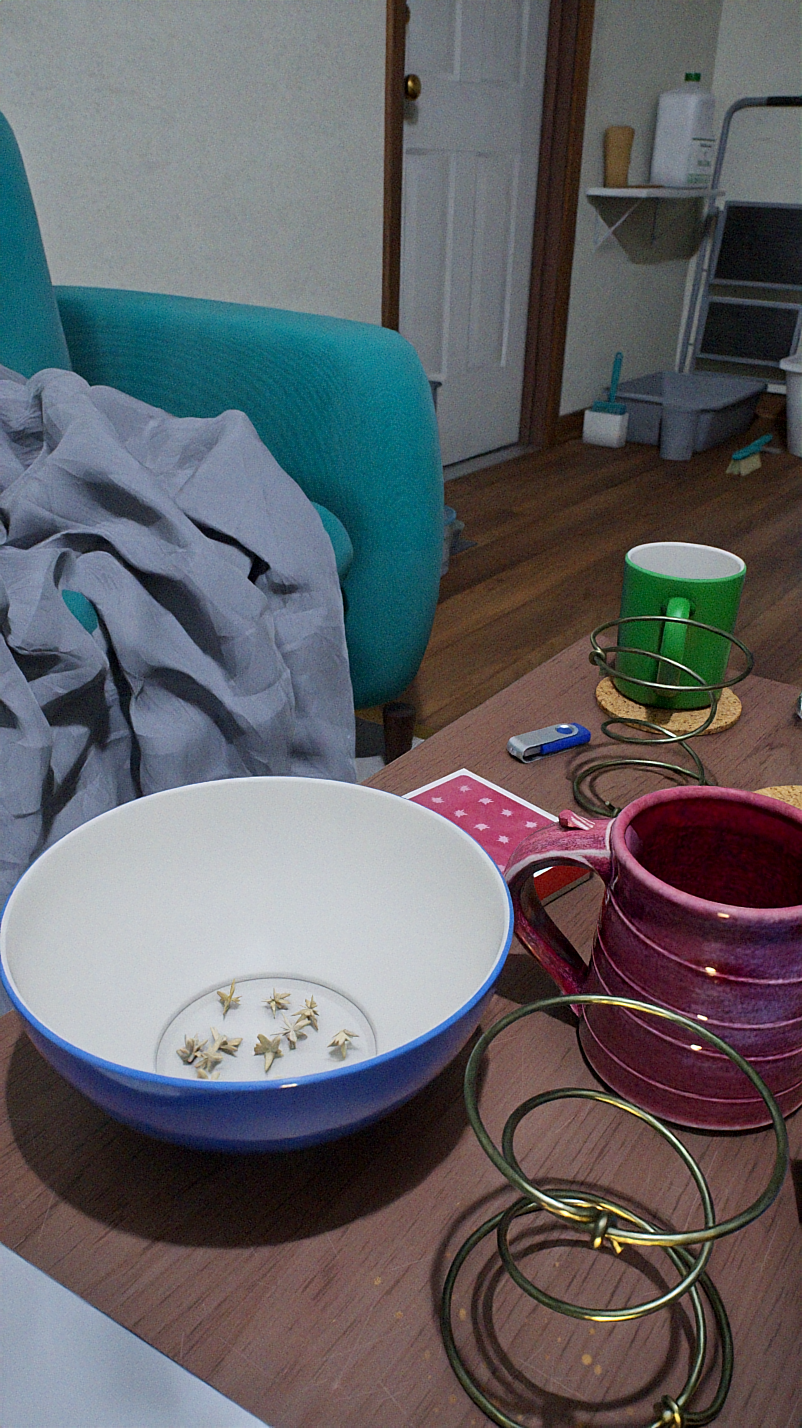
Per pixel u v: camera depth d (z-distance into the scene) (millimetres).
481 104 2782
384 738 1550
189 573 993
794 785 679
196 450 1212
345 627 1420
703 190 3377
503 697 780
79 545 1032
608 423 3391
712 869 482
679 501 2886
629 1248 385
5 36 1652
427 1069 366
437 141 2680
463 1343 352
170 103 1926
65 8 1717
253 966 490
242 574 1026
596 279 3375
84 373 1523
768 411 3911
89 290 1550
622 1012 430
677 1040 416
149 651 998
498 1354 349
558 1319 360
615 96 3162
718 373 3877
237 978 487
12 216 1354
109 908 469
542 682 805
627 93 3214
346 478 1332
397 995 466
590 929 545
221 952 490
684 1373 345
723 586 714
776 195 3662
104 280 1916
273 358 1332
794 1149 426
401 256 2690
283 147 2171
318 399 1315
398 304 2591
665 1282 373
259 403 1363
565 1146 424
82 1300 343
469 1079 317
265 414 1363
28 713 882
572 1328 358
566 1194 368
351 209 2383
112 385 1497
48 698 945
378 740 1650
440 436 3050
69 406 1035
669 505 2849
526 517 2717
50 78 1729
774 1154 423
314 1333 354
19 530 1002
